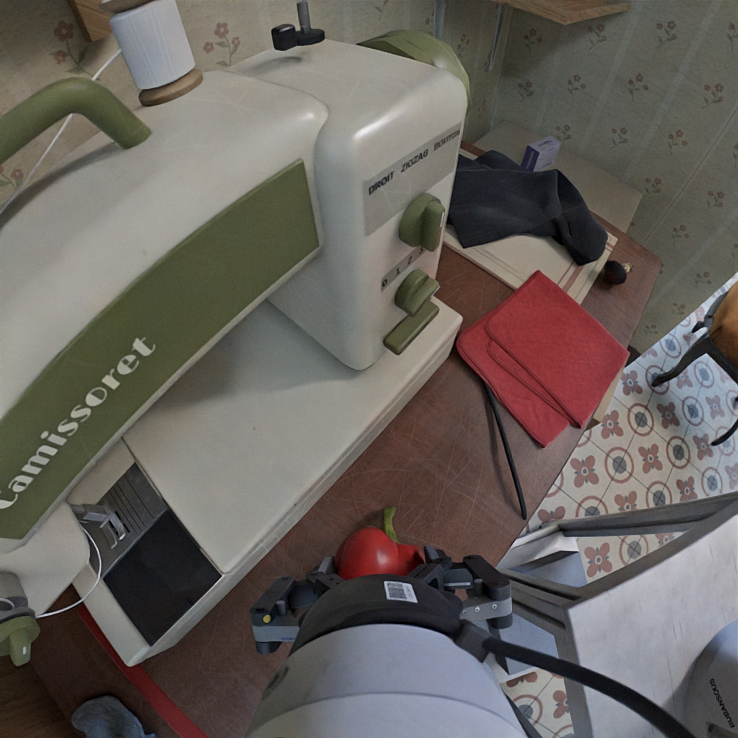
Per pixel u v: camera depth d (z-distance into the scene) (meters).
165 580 0.224
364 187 0.132
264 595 0.182
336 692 0.063
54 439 0.097
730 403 1.086
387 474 0.330
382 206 0.150
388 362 0.291
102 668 0.243
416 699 0.059
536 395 0.355
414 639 0.086
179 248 0.100
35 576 0.114
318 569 0.238
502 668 0.686
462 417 0.350
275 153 0.108
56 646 0.246
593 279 0.419
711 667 0.195
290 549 0.302
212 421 0.274
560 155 0.742
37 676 0.249
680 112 0.511
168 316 0.113
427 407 0.356
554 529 0.837
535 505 0.311
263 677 0.251
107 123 0.089
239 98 0.110
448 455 0.335
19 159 0.217
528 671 0.685
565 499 0.994
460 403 0.356
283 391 0.283
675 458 1.018
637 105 0.571
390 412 0.309
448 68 0.162
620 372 1.020
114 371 0.106
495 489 0.320
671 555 0.267
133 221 0.089
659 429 1.066
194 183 0.096
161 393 0.137
